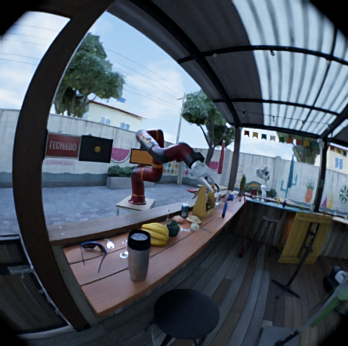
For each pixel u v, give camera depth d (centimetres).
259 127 287.1
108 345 38.3
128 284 38.0
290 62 73.9
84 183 494.4
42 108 30.3
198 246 72.8
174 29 71.8
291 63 74.1
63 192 366.0
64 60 28.8
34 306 24.5
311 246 95.7
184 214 113.1
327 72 46.1
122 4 42.6
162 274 47.1
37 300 28.6
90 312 54.1
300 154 737.2
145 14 61.3
